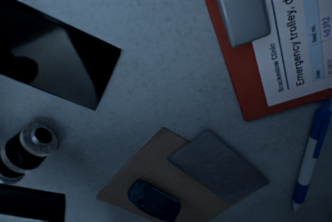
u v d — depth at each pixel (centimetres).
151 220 29.7
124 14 16.1
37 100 20.2
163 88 19.3
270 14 15.5
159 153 23.2
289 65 17.4
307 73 17.8
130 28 16.6
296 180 25.3
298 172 24.6
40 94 19.9
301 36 16.2
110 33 16.8
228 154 22.5
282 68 17.6
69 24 16.6
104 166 24.7
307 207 28.0
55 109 20.7
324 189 26.1
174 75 18.6
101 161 24.3
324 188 26.0
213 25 16.1
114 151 23.5
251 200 27.5
